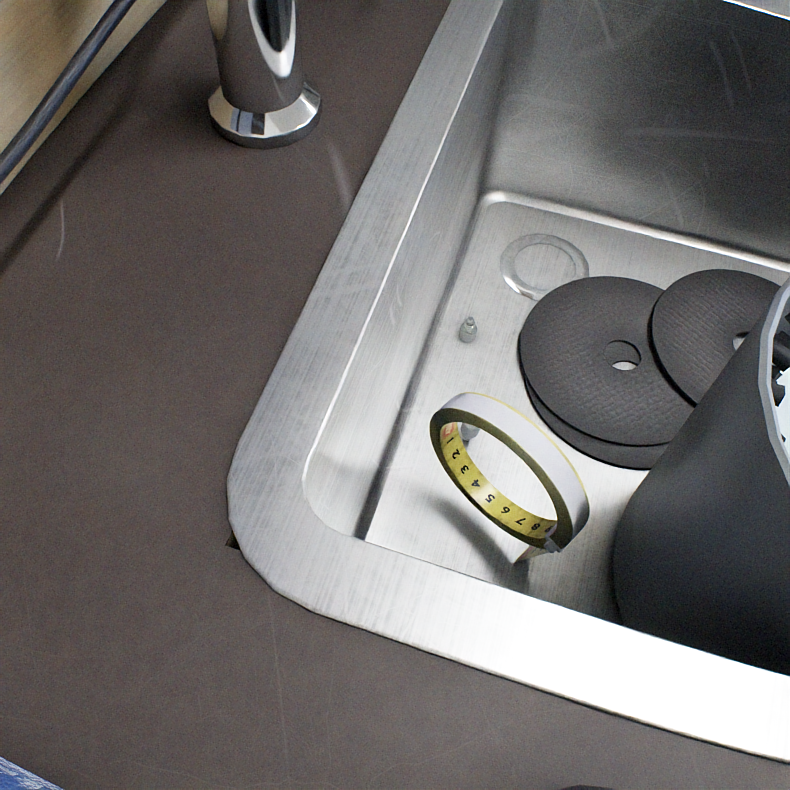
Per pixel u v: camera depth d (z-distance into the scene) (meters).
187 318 0.255
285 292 0.262
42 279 0.263
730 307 0.468
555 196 0.512
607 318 0.463
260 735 0.189
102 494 0.221
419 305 0.376
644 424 0.425
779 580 0.225
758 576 0.235
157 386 0.241
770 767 0.185
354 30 0.341
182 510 0.219
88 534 0.215
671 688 0.194
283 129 0.294
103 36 0.245
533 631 0.201
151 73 0.323
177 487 0.223
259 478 0.223
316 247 0.273
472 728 0.190
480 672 0.198
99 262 0.267
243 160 0.295
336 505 0.301
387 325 0.296
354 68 0.326
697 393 0.431
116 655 0.198
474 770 0.185
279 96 0.288
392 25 0.343
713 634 0.274
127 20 0.326
